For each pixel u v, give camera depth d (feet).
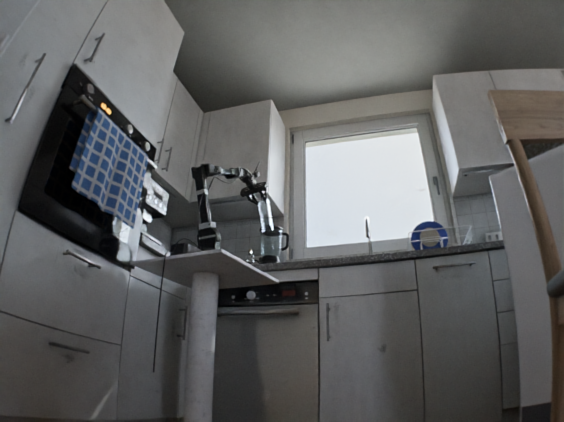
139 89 5.303
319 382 5.164
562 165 3.082
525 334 2.946
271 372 5.350
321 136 9.409
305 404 5.014
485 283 5.000
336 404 4.878
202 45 7.885
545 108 1.989
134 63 5.188
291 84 9.074
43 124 3.459
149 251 5.223
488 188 7.319
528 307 3.013
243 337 5.701
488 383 4.386
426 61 8.159
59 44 3.642
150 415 4.542
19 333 2.850
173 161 7.539
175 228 9.275
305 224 8.523
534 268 3.083
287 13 7.135
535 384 2.676
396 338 5.058
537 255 3.094
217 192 7.931
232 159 8.200
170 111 7.570
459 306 4.983
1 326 2.656
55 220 3.492
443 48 7.734
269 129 8.278
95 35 4.290
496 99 2.086
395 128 8.953
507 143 1.988
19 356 2.779
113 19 4.655
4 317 2.714
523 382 2.780
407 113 9.006
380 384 4.839
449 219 7.668
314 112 9.664
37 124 3.371
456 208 7.530
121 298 4.481
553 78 6.848
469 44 7.515
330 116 9.468
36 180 3.270
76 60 3.958
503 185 3.591
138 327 4.715
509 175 3.560
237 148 8.296
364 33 7.550
